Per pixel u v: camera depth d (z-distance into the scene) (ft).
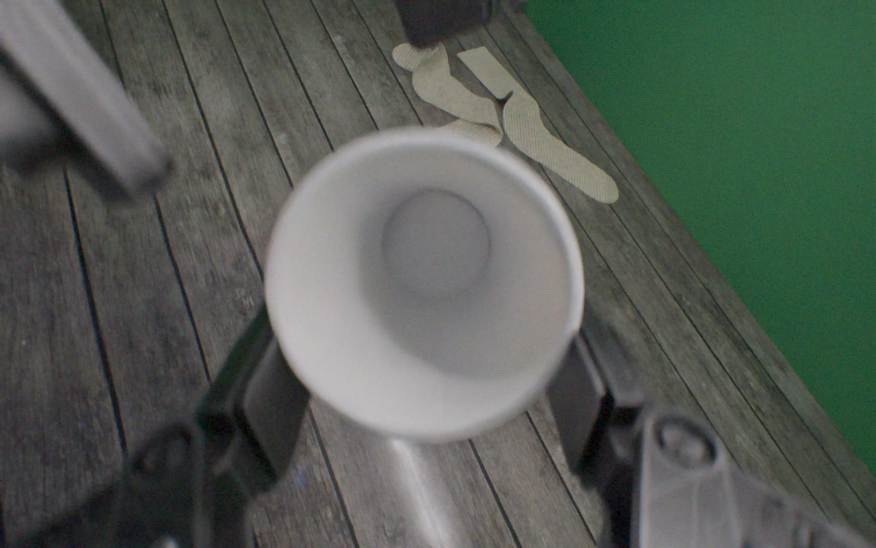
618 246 2.035
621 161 2.357
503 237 0.430
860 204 1.597
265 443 0.253
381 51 2.182
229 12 1.986
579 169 2.192
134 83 1.651
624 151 2.409
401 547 1.202
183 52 1.794
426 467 1.320
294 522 1.155
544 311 0.305
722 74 1.871
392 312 0.461
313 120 1.834
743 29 1.750
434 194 0.508
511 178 0.249
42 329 1.188
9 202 1.316
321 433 1.276
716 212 2.083
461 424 0.290
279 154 1.699
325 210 0.298
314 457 1.242
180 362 1.252
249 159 1.647
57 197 1.366
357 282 0.426
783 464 1.730
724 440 1.698
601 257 1.967
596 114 2.498
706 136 2.013
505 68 2.439
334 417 1.308
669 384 1.746
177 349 1.266
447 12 0.341
